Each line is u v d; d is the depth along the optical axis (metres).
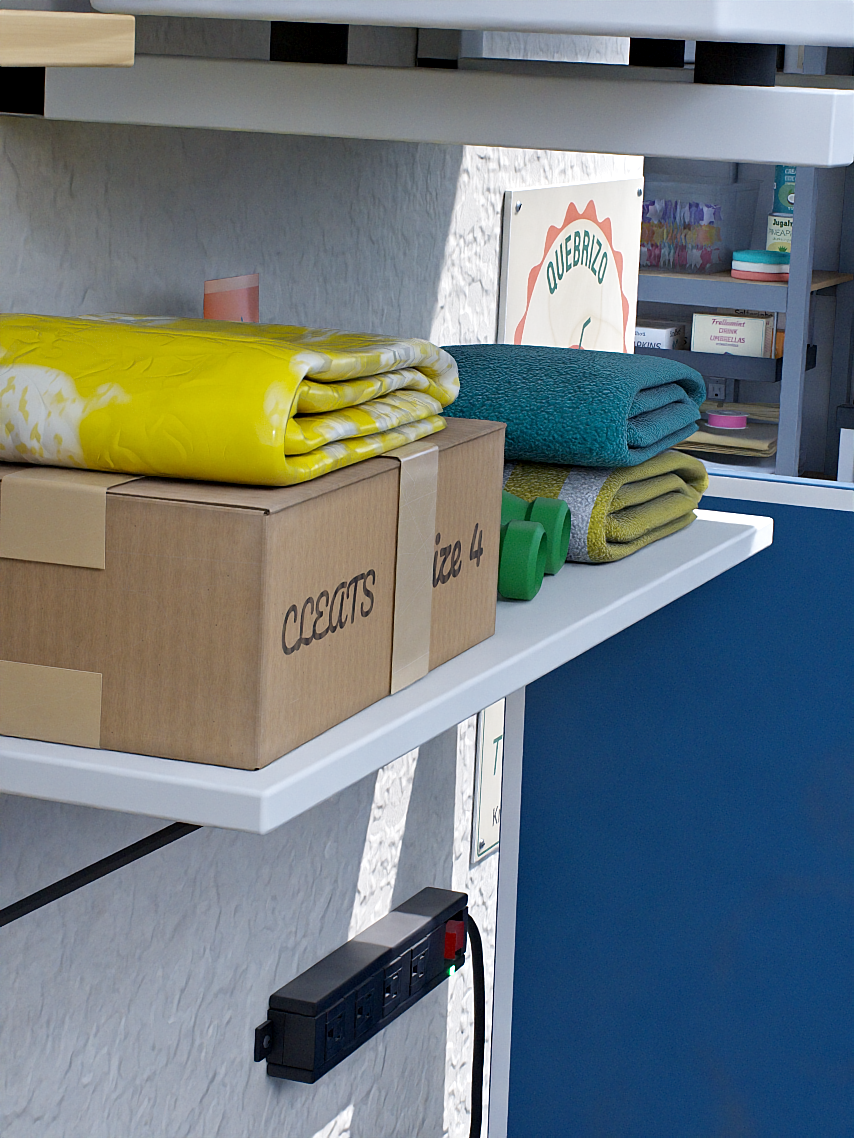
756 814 1.934
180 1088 1.634
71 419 1.163
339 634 1.208
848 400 5.531
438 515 1.312
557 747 1.982
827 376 5.593
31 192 1.362
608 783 1.972
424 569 1.297
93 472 1.175
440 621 1.331
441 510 1.316
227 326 1.336
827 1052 1.947
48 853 1.453
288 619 1.151
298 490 1.163
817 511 1.876
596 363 1.633
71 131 1.391
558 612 1.479
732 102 1.180
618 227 2.187
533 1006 2.028
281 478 1.150
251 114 1.265
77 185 1.403
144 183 1.468
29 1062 1.459
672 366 1.716
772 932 1.946
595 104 1.203
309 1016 1.731
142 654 1.148
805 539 1.883
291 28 1.254
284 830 1.732
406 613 1.280
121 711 1.155
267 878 1.716
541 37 1.998
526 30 1.109
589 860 1.989
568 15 1.098
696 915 1.965
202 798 1.123
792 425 5.174
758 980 1.957
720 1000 1.970
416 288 1.833
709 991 1.972
